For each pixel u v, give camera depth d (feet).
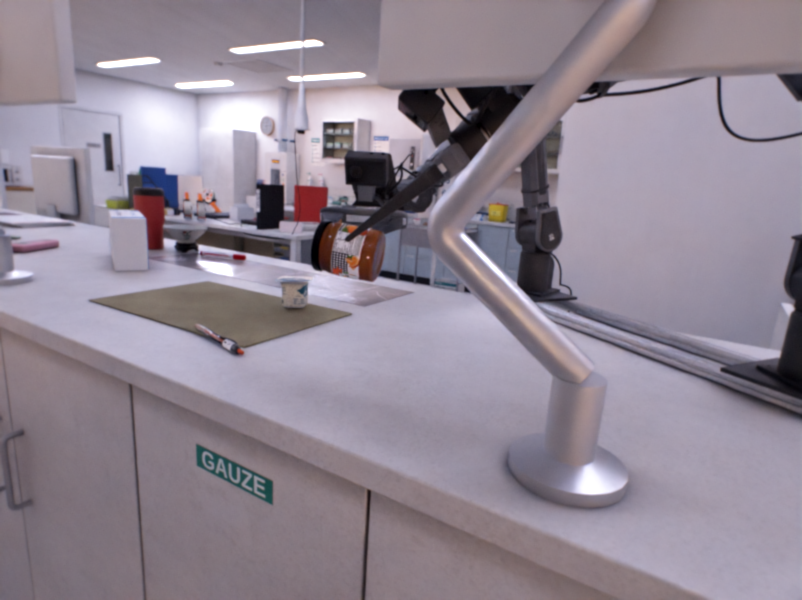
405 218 2.645
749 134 7.096
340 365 2.180
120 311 2.759
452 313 3.194
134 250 3.812
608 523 1.247
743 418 1.913
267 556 1.894
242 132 27.227
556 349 1.351
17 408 2.901
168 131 28.901
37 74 2.750
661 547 1.173
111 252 4.319
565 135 8.382
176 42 17.993
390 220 2.510
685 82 1.971
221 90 28.136
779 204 7.051
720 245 7.498
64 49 2.650
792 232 7.027
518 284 3.571
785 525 1.285
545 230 3.360
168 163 29.245
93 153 25.778
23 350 2.726
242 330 2.536
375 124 23.909
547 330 1.356
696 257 7.686
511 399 1.945
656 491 1.397
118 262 3.776
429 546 1.477
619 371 2.337
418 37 1.551
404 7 1.559
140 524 2.388
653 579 1.084
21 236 5.131
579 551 1.163
